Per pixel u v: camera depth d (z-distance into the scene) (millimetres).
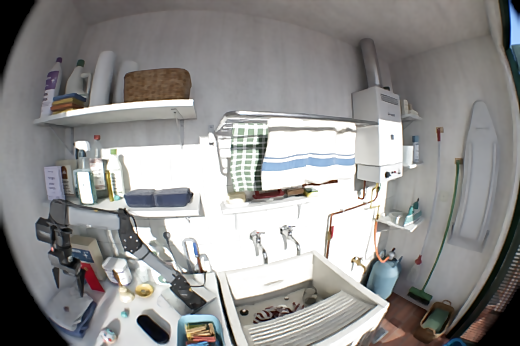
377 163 906
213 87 761
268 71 859
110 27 501
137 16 563
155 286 518
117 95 488
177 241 705
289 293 892
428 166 1020
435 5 406
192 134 735
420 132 1085
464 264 529
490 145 477
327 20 842
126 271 479
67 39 288
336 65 1031
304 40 938
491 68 375
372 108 918
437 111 914
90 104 365
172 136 701
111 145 581
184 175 725
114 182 521
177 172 713
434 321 432
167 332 292
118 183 530
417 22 619
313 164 498
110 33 509
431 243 892
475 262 438
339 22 845
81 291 153
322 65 987
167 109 501
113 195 518
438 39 679
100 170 480
